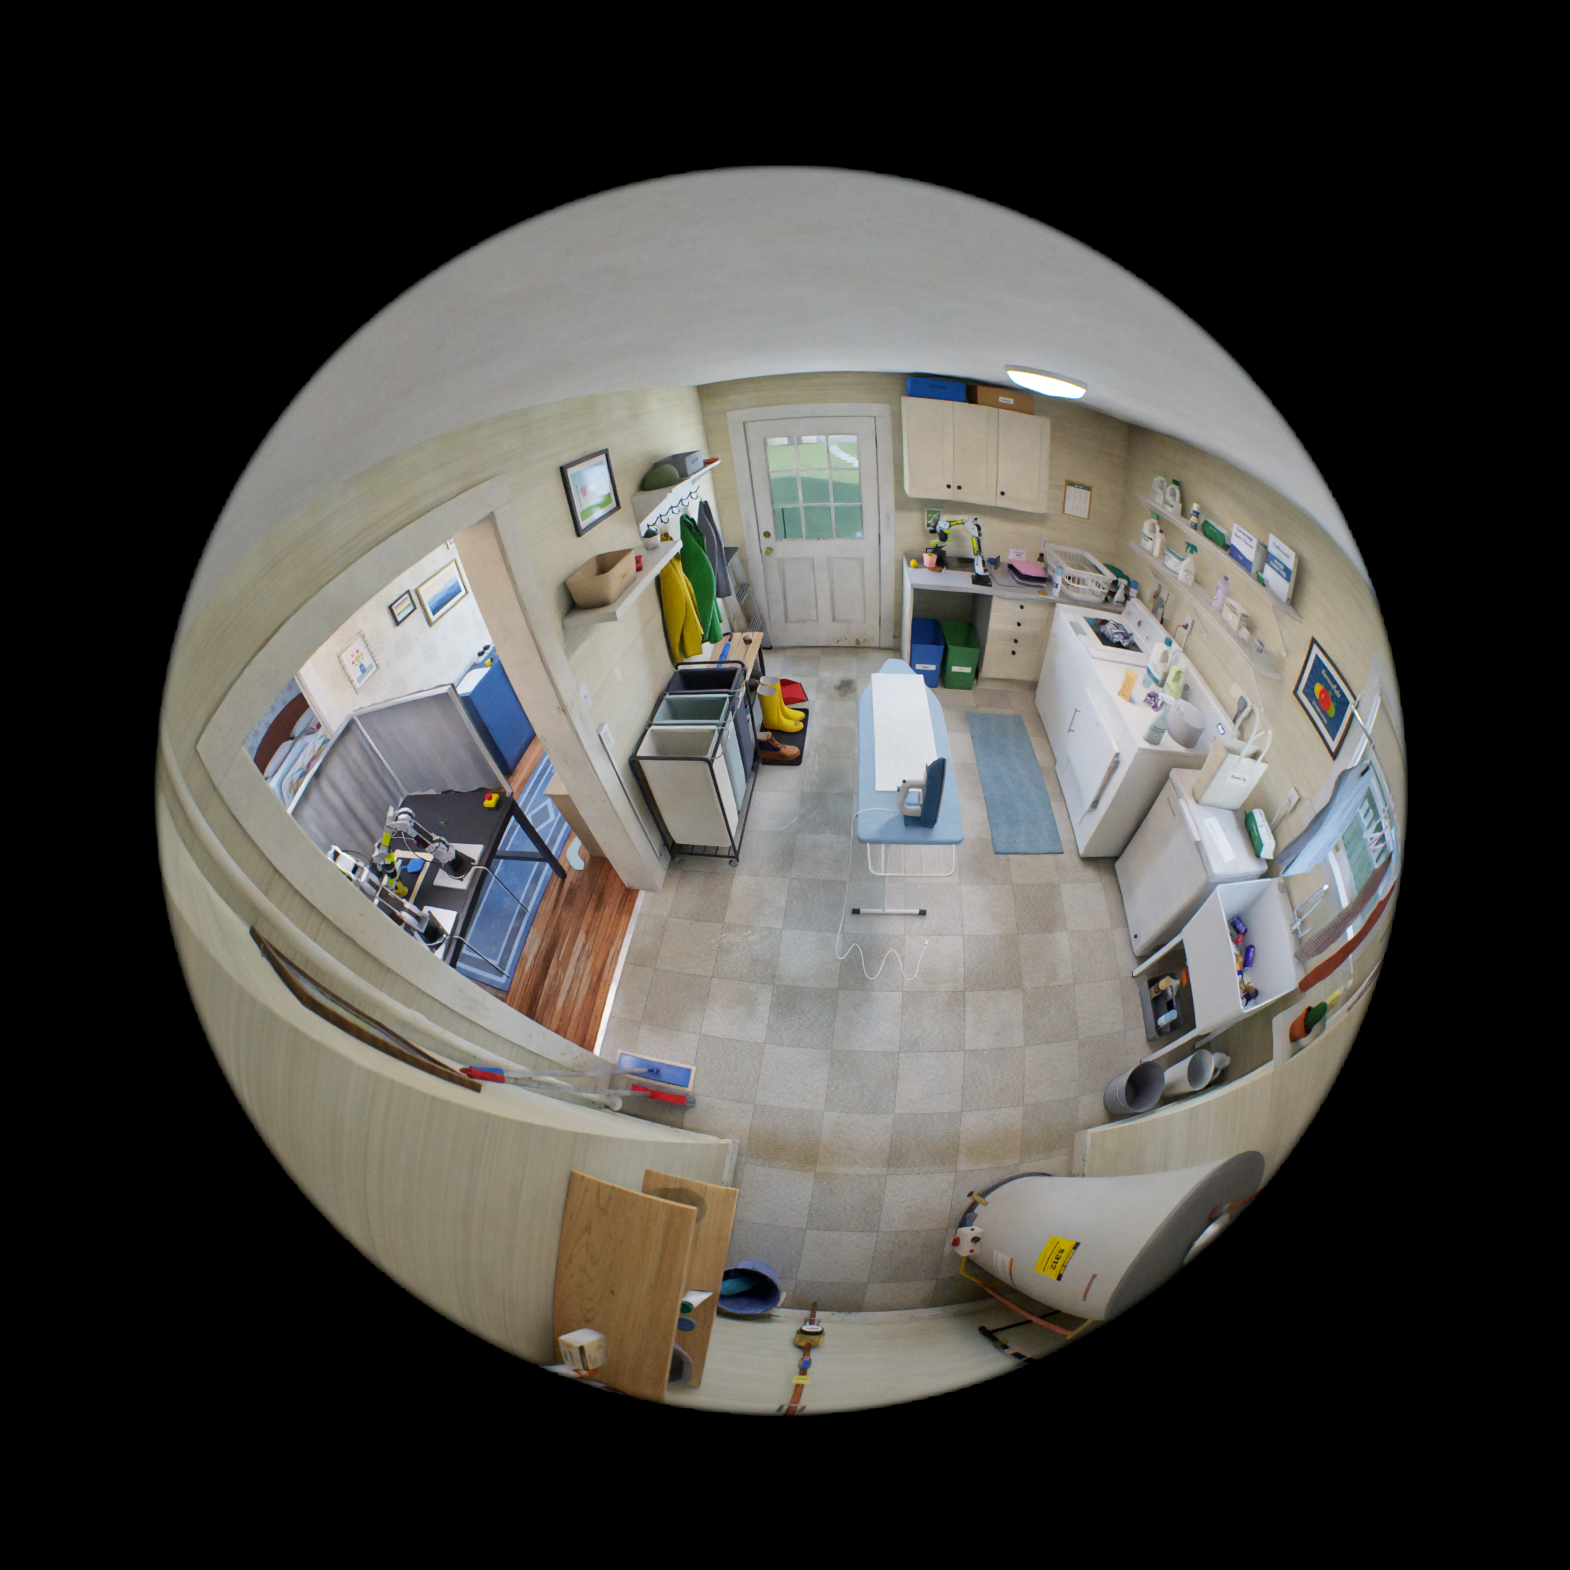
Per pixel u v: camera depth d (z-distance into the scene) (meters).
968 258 0.165
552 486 1.317
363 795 1.908
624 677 2.110
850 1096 1.761
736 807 2.687
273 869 0.478
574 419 1.302
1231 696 1.652
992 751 3.045
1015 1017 1.886
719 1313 0.894
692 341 0.705
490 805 2.057
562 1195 0.484
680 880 2.623
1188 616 1.951
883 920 2.345
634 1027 2.055
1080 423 2.073
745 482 3.004
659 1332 0.293
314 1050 0.179
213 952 0.091
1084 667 2.352
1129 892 2.070
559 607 1.532
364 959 0.722
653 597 2.327
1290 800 1.138
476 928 2.460
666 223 0.106
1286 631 1.052
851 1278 1.107
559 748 1.800
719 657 3.211
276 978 0.251
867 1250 1.211
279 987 0.228
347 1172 0.136
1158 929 1.710
